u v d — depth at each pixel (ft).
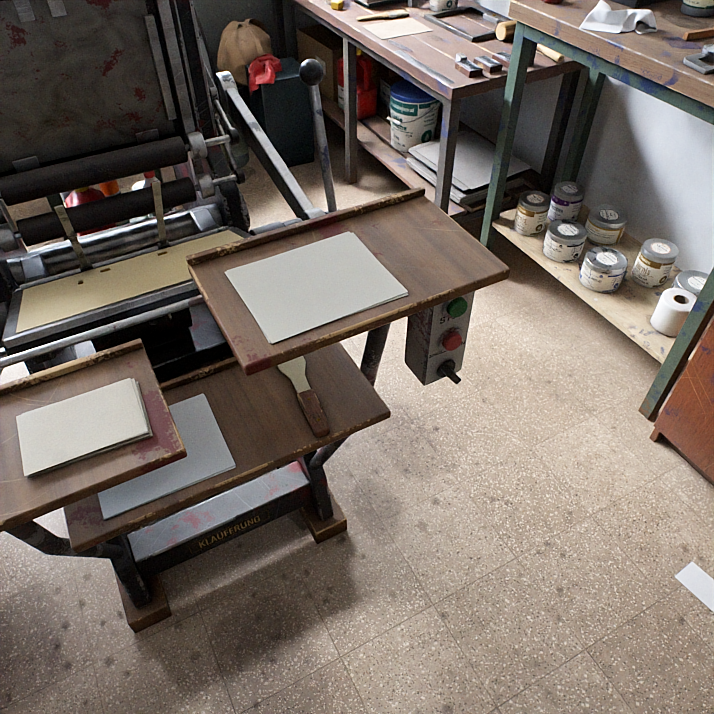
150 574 4.487
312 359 3.013
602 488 5.410
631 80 4.793
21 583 4.840
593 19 5.055
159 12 3.307
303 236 2.510
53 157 3.594
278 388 2.880
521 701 4.215
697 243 6.351
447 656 4.429
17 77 3.246
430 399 6.159
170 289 2.779
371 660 4.414
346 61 7.883
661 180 6.474
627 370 6.416
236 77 9.222
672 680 4.298
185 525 4.505
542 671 4.350
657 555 4.961
